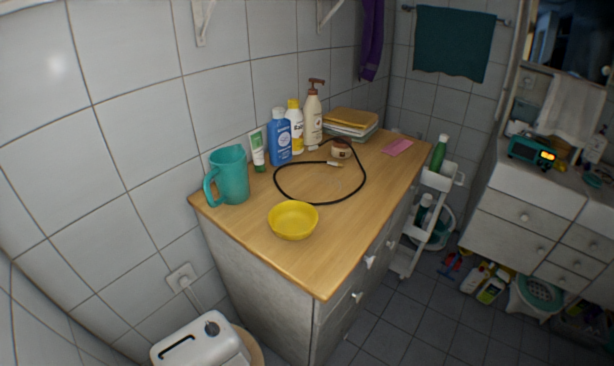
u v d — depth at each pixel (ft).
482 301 3.566
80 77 1.068
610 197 1.706
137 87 1.371
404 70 4.398
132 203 1.615
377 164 2.326
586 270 1.973
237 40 1.818
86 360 1.130
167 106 1.591
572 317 2.761
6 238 0.921
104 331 1.643
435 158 2.935
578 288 2.103
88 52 1.049
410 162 2.344
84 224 1.351
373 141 2.743
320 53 2.697
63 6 0.829
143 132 1.518
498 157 2.536
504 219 2.681
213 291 2.699
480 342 2.992
